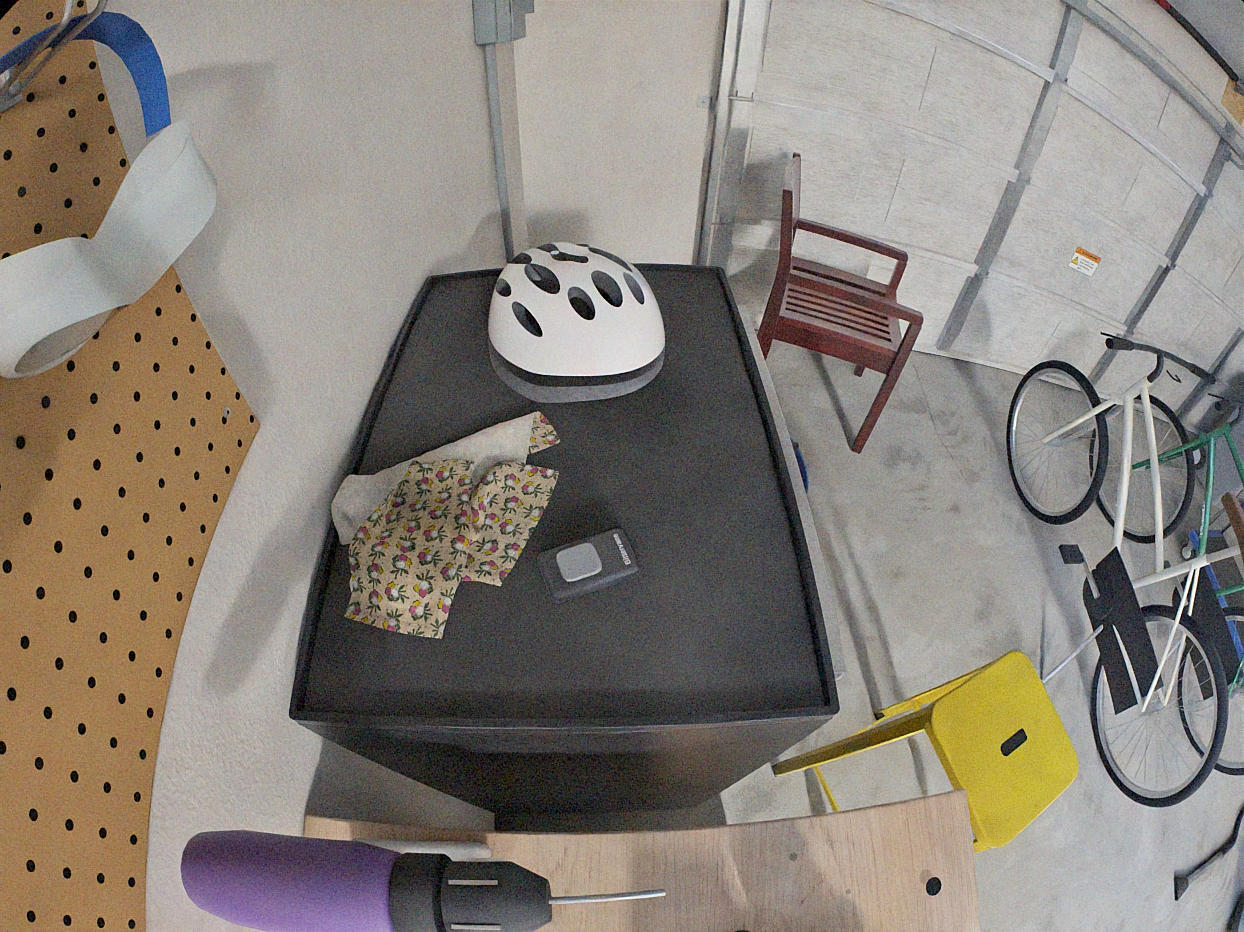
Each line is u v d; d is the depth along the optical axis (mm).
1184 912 970
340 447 523
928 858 407
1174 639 1521
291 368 403
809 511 547
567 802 905
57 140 66
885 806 433
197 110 169
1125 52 517
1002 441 1962
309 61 262
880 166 1423
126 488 201
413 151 579
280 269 349
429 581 441
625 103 1286
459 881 213
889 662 1463
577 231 1765
